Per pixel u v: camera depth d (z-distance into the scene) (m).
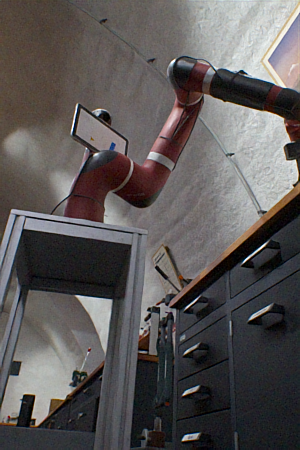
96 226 1.111
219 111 2.559
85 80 3.290
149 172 1.472
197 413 1.420
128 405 0.904
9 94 3.766
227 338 1.321
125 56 2.925
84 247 1.220
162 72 2.781
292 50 1.975
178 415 1.574
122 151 1.593
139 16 2.653
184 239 3.340
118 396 0.909
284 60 2.027
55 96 3.589
